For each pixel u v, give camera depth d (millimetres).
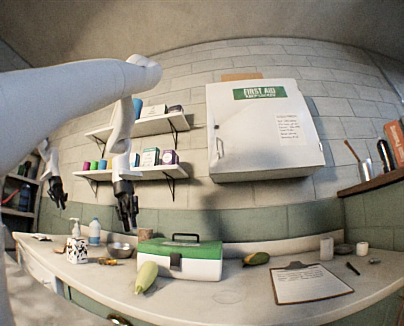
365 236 456
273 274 458
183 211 950
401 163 274
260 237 789
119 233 1004
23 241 451
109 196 1123
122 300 292
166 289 398
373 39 774
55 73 112
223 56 1344
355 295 167
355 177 715
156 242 613
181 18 1213
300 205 783
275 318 209
